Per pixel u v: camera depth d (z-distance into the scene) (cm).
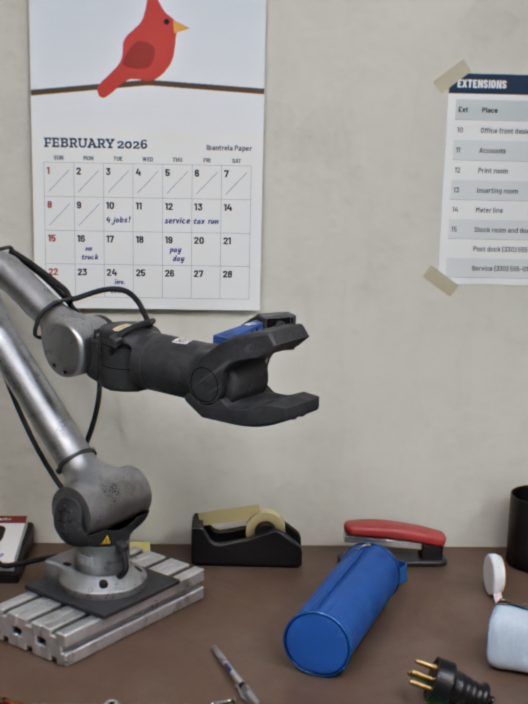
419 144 165.4
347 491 176.6
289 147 164.9
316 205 166.8
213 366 130.3
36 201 164.2
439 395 173.7
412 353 172.1
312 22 161.2
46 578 152.1
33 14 158.8
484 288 170.3
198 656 144.2
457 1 161.3
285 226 167.4
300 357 171.7
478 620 155.3
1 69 161.2
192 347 135.2
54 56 160.1
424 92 163.8
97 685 137.1
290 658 140.9
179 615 154.6
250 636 149.5
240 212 165.6
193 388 132.5
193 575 157.0
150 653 144.6
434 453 175.7
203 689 136.8
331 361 172.0
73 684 137.1
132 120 162.3
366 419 174.1
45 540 176.7
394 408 173.9
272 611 156.3
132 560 160.7
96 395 162.9
